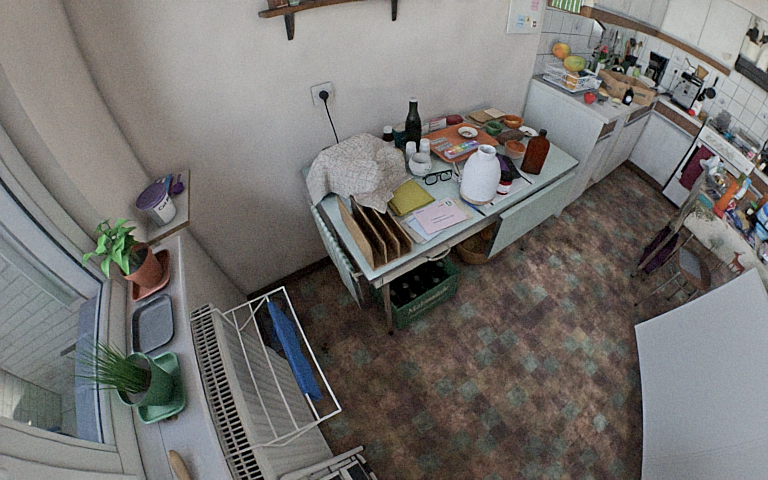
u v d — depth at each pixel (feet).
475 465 3.234
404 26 3.183
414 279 4.603
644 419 2.832
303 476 1.722
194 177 3.020
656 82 6.213
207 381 1.854
